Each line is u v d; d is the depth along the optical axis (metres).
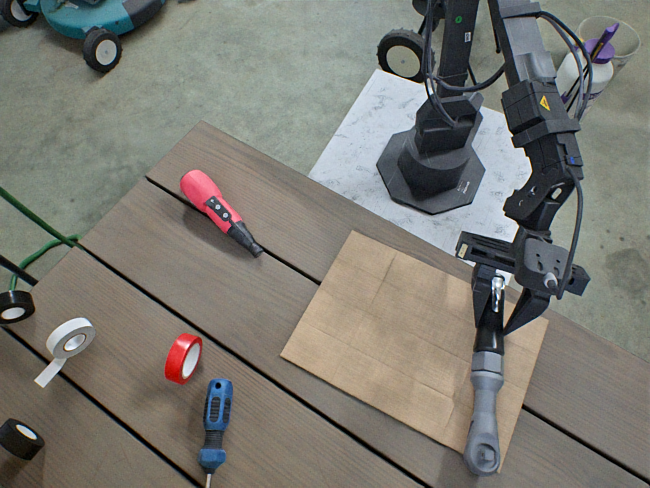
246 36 2.148
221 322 0.620
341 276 0.646
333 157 0.947
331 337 0.606
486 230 0.867
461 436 0.549
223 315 0.624
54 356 0.565
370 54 2.089
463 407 0.564
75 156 1.825
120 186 1.757
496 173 0.928
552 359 0.595
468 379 0.580
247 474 0.534
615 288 1.558
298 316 0.623
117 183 1.763
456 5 0.658
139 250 0.670
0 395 0.575
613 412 0.564
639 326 1.495
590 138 1.862
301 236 0.680
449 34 0.688
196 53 2.096
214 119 1.911
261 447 0.548
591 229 1.665
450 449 0.546
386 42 1.852
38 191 1.748
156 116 1.920
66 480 0.530
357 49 2.105
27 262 1.596
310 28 2.173
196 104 1.951
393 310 0.622
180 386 0.581
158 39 2.142
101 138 1.867
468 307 0.624
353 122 0.991
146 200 0.710
